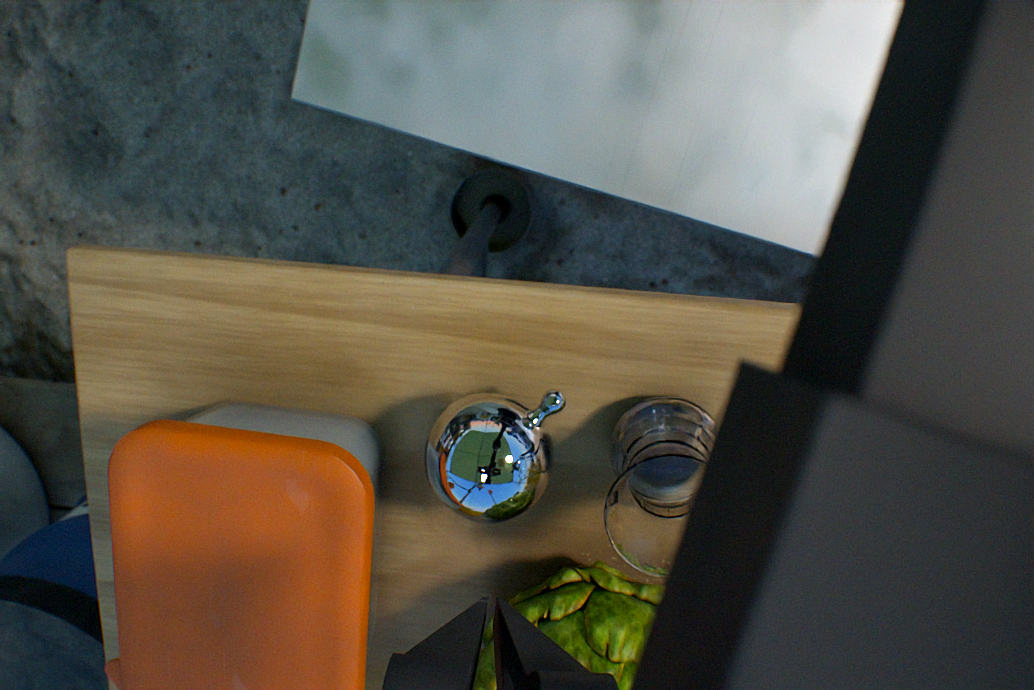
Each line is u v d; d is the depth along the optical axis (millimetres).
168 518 399
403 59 512
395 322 436
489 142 520
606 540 456
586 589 413
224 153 1221
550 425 442
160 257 443
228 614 410
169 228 1263
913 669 51
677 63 494
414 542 471
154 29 1183
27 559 875
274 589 403
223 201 1241
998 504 50
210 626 414
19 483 1218
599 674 218
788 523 51
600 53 498
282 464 382
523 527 460
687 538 74
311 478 382
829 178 502
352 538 388
